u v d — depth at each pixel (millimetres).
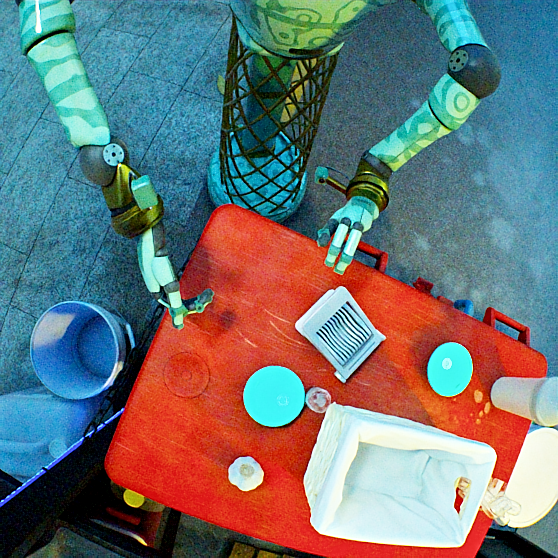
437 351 573
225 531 1008
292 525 522
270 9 472
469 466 459
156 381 528
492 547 1054
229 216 580
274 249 582
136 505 688
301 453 542
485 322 665
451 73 404
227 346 551
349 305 587
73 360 1271
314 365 565
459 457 468
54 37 283
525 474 828
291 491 531
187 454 518
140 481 500
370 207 497
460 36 392
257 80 921
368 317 588
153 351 535
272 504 524
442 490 486
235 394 542
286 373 536
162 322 547
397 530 416
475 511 422
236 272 568
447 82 411
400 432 423
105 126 342
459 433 583
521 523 802
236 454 528
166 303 432
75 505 796
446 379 570
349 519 420
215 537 1000
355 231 461
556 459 849
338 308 531
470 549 555
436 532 421
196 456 519
